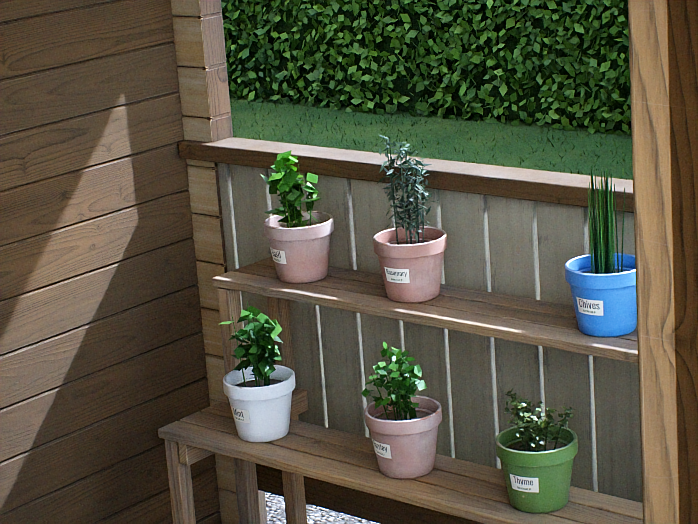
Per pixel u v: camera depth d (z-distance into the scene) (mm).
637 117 1313
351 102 9702
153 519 4275
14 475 3933
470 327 3451
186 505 3850
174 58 4144
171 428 3819
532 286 3654
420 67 9258
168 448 3823
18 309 3884
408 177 3574
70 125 3931
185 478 3838
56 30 3870
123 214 4083
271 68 10024
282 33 9854
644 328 1356
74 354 4022
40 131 3870
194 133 4172
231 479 4393
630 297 3289
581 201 3479
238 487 4007
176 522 3867
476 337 3784
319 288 3753
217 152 4102
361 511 4128
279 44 9871
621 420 3592
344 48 9520
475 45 8971
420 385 3436
